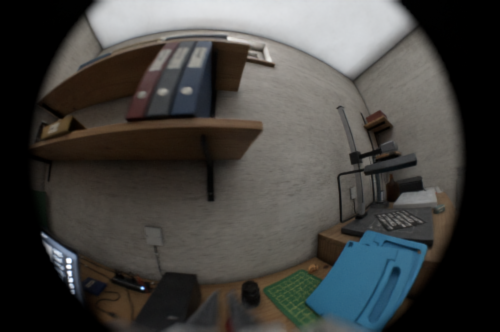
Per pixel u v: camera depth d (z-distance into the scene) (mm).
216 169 455
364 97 1108
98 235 227
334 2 316
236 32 770
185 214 386
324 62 1055
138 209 336
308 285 270
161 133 201
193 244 363
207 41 256
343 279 181
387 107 801
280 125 578
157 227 342
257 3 489
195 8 470
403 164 168
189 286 212
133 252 276
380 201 514
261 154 515
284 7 504
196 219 392
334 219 538
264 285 320
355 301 96
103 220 261
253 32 790
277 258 420
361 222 389
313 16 530
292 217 482
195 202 406
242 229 423
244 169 482
